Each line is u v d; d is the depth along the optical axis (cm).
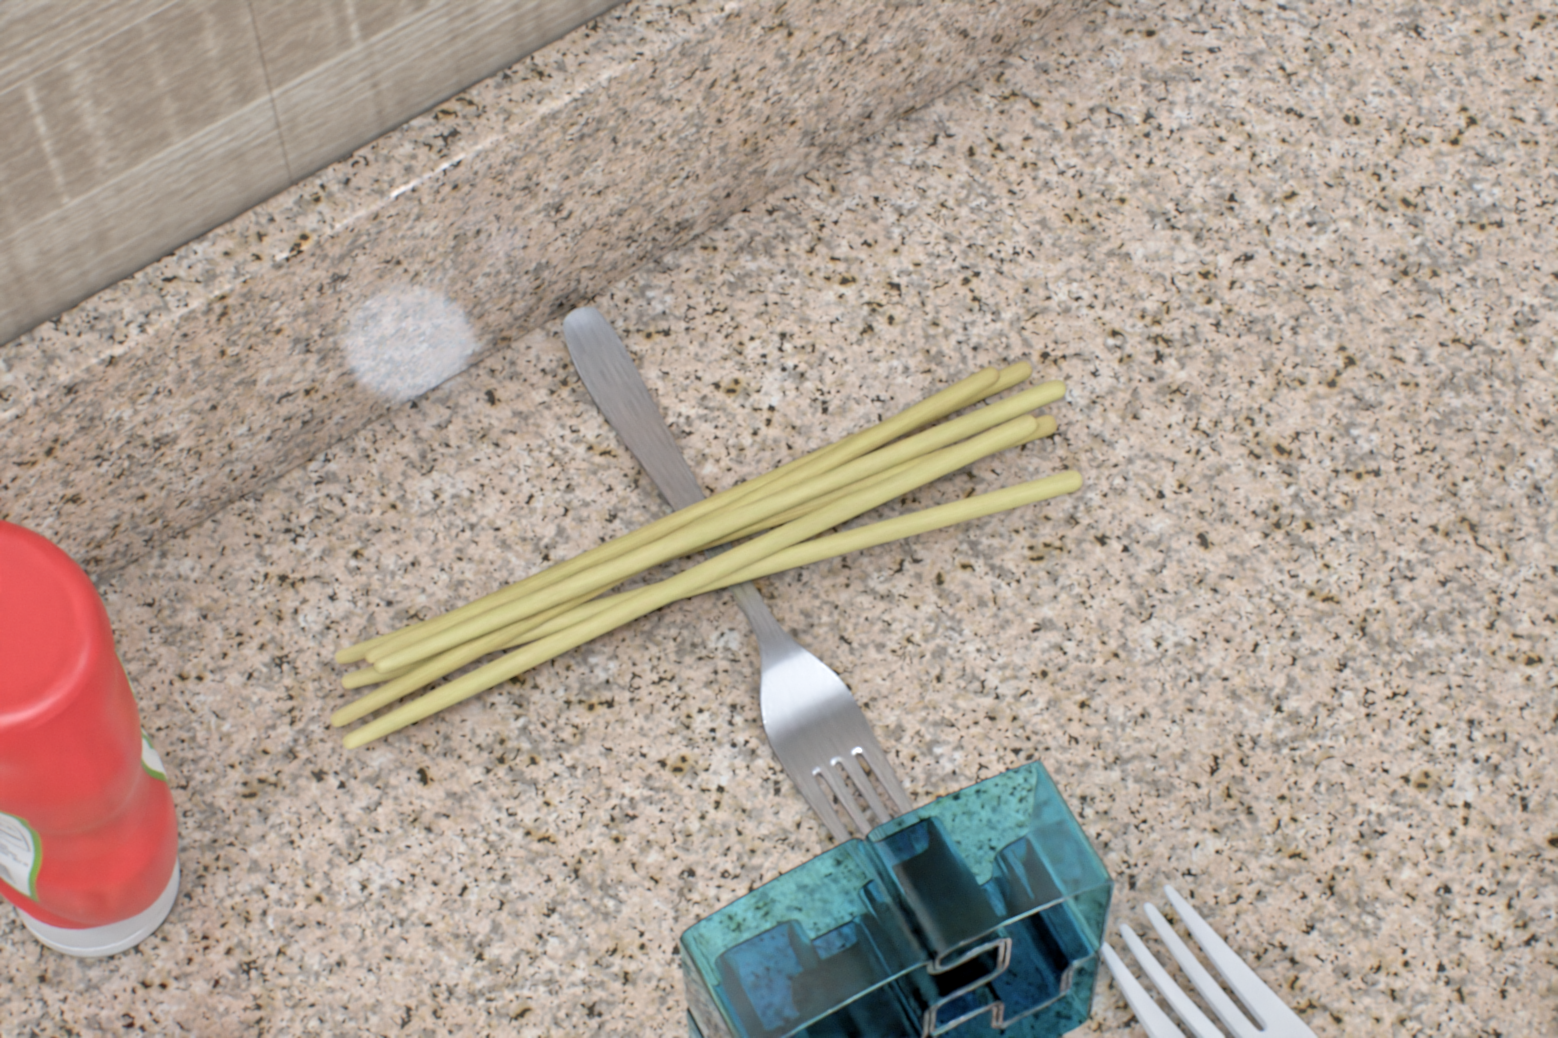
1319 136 106.3
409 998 93.3
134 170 89.5
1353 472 100.7
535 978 93.6
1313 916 94.1
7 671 81.0
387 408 101.6
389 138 94.5
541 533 100.1
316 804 96.1
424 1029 92.9
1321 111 106.7
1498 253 104.2
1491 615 98.4
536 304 102.2
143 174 89.8
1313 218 104.9
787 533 97.4
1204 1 108.8
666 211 102.6
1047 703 97.3
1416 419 101.5
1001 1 104.9
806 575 99.3
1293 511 100.1
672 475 100.2
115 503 96.8
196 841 95.6
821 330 103.2
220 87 89.0
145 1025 93.1
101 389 92.3
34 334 91.7
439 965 93.8
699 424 101.7
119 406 93.4
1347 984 93.2
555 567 97.2
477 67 95.0
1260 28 108.3
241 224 93.3
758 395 102.2
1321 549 99.5
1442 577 99.0
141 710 97.5
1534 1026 92.5
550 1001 93.2
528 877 95.0
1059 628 98.4
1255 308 103.4
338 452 101.4
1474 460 100.8
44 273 90.5
